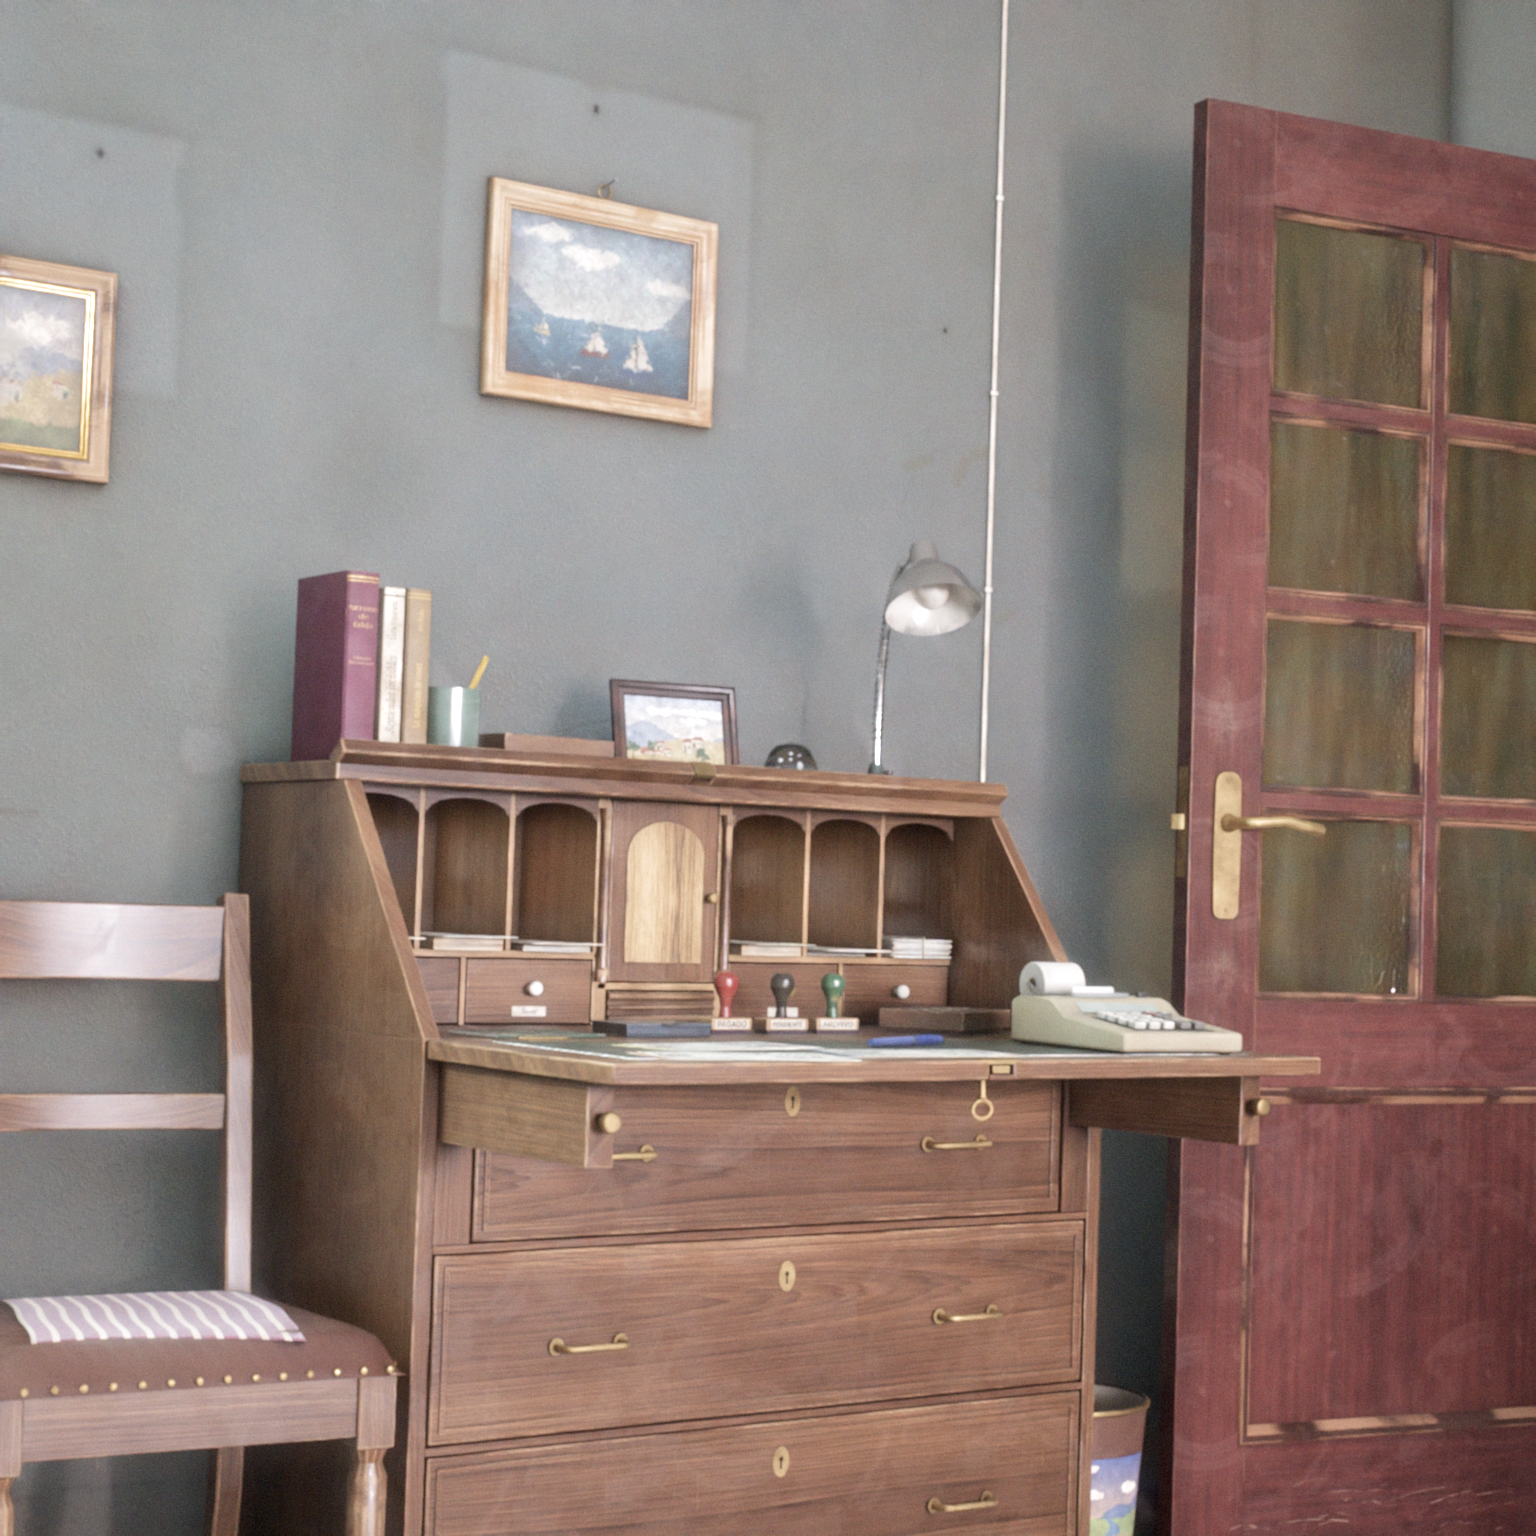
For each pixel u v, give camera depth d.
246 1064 3.030
